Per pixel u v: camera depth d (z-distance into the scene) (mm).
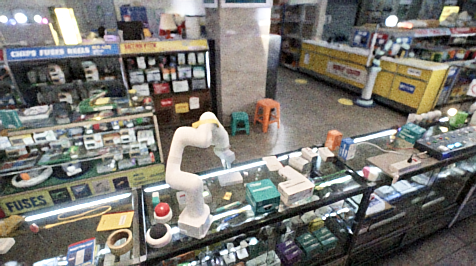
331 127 4153
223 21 3381
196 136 1024
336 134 1688
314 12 7005
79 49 3198
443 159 1594
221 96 3914
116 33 9536
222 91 3855
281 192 1282
